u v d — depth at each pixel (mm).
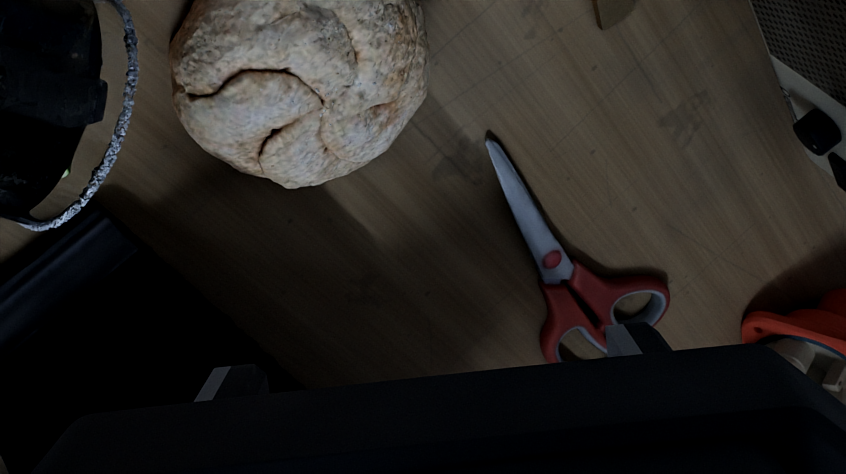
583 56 653
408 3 538
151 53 538
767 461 158
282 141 534
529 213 686
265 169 547
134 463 169
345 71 526
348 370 699
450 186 659
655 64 680
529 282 729
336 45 519
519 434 165
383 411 176
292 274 642
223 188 593
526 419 169
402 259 672
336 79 526
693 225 770
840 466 164
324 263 648
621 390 174
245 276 629
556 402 173
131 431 179
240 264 623
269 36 510
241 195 600
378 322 690
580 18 638
